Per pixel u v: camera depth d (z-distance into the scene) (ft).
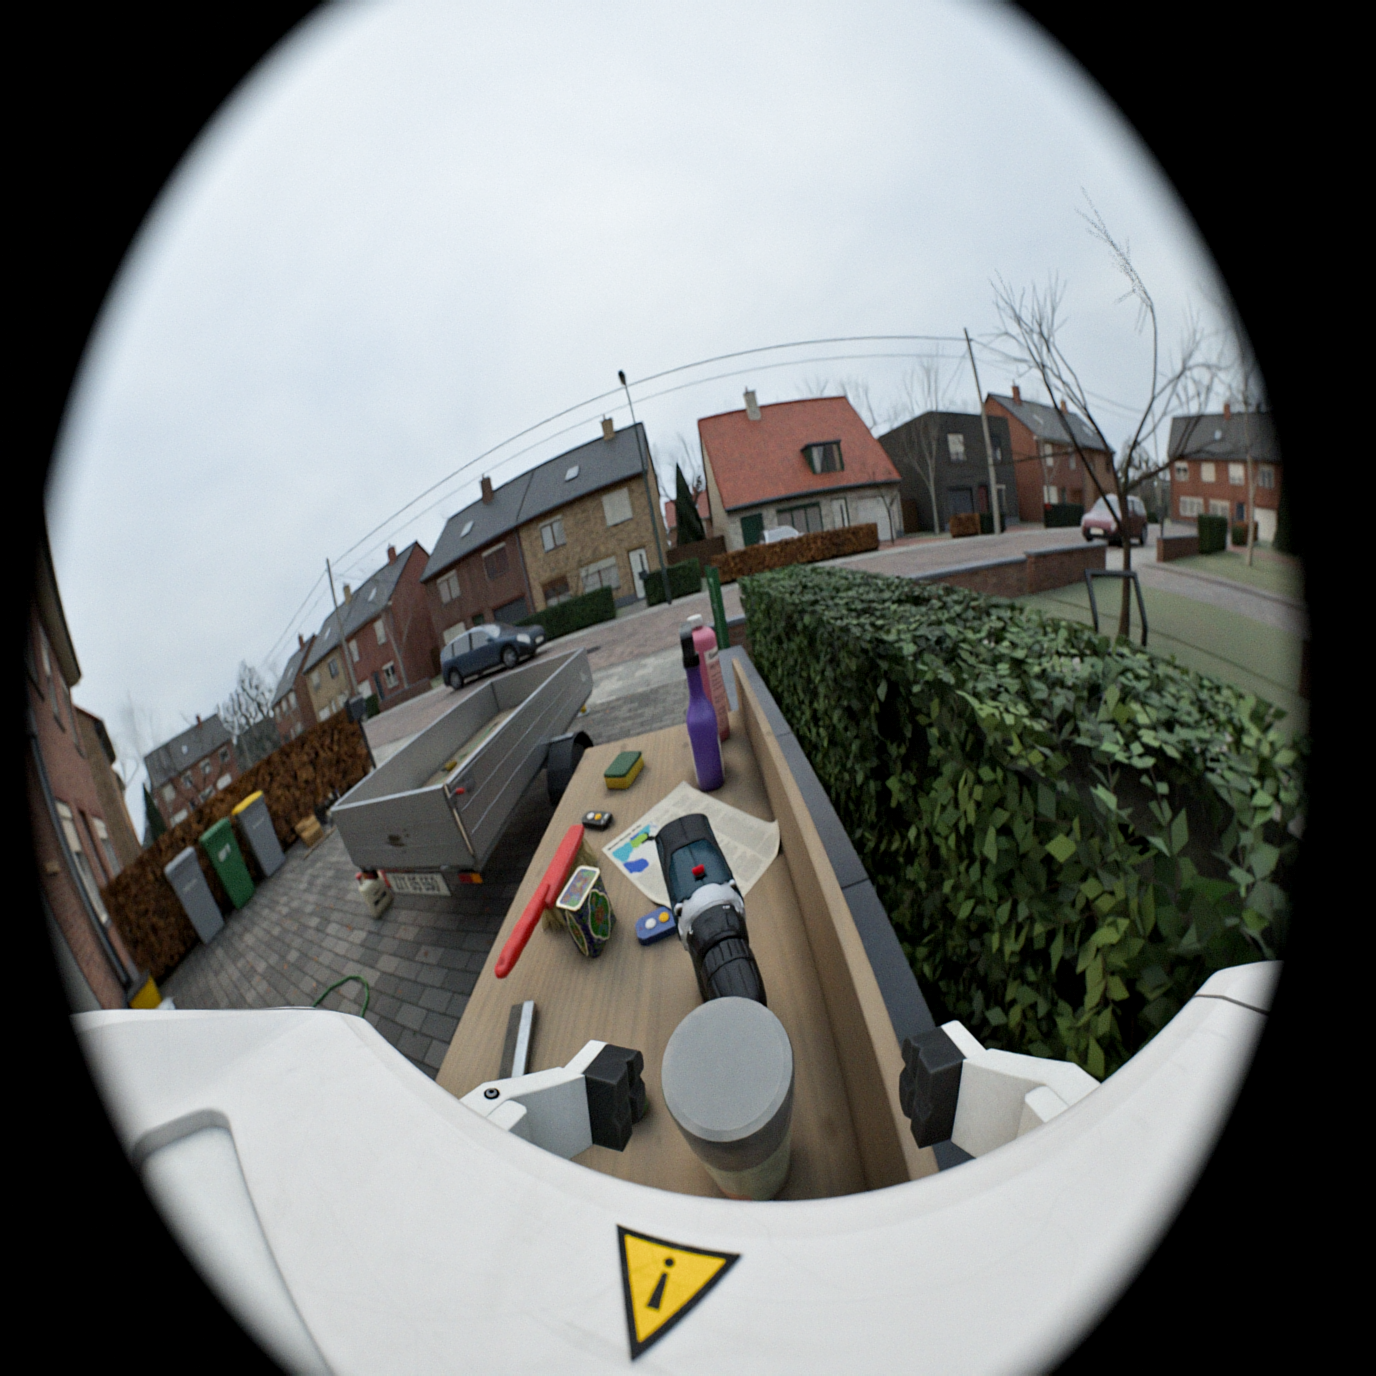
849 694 3.127
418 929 5.291
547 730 7.015
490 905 5.706
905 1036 1.334
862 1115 0.520
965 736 1.403
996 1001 1.157
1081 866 0.577
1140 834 0.322
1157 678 0.570
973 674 1.659
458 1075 0.901
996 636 1.732
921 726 2.106
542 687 7.109
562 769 6.526
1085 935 0.582
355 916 5.699
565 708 8.152
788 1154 0.458
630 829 2.129
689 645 2.043
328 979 3.995
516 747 5.714
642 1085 0.231
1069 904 0.656
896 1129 0.347
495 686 10.747
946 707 1.539
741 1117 0.322
